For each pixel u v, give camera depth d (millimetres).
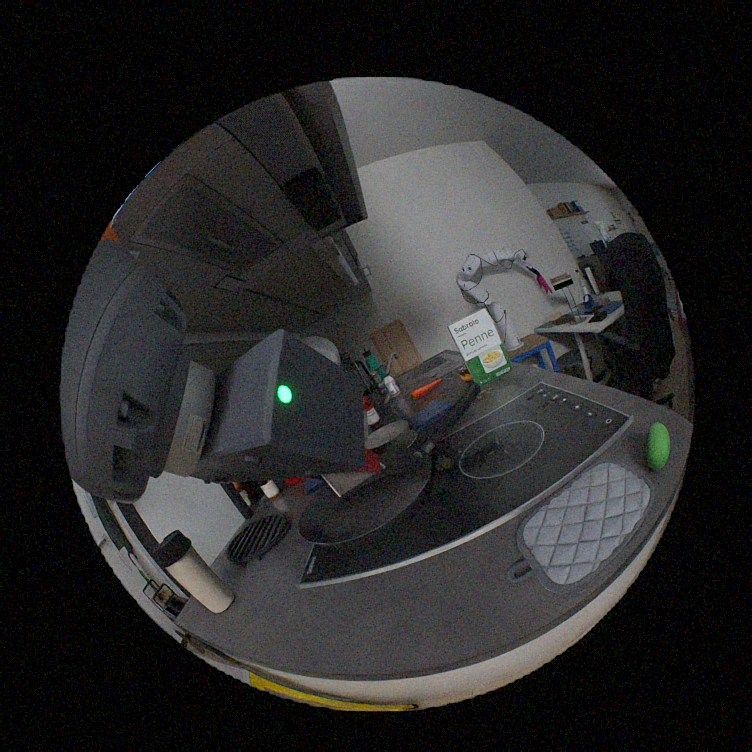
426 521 317
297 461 87
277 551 408
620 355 1011
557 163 1720
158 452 70
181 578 225
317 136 245
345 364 1276
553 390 435
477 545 236
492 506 275
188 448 83
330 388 96
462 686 199
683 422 102
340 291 1424
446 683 171
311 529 392
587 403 322
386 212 1681
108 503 781
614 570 86
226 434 80
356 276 1295
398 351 1795
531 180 2549
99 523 670
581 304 1539
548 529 183
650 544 107
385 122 1013
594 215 2624
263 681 144
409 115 947
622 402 259
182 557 244
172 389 74
